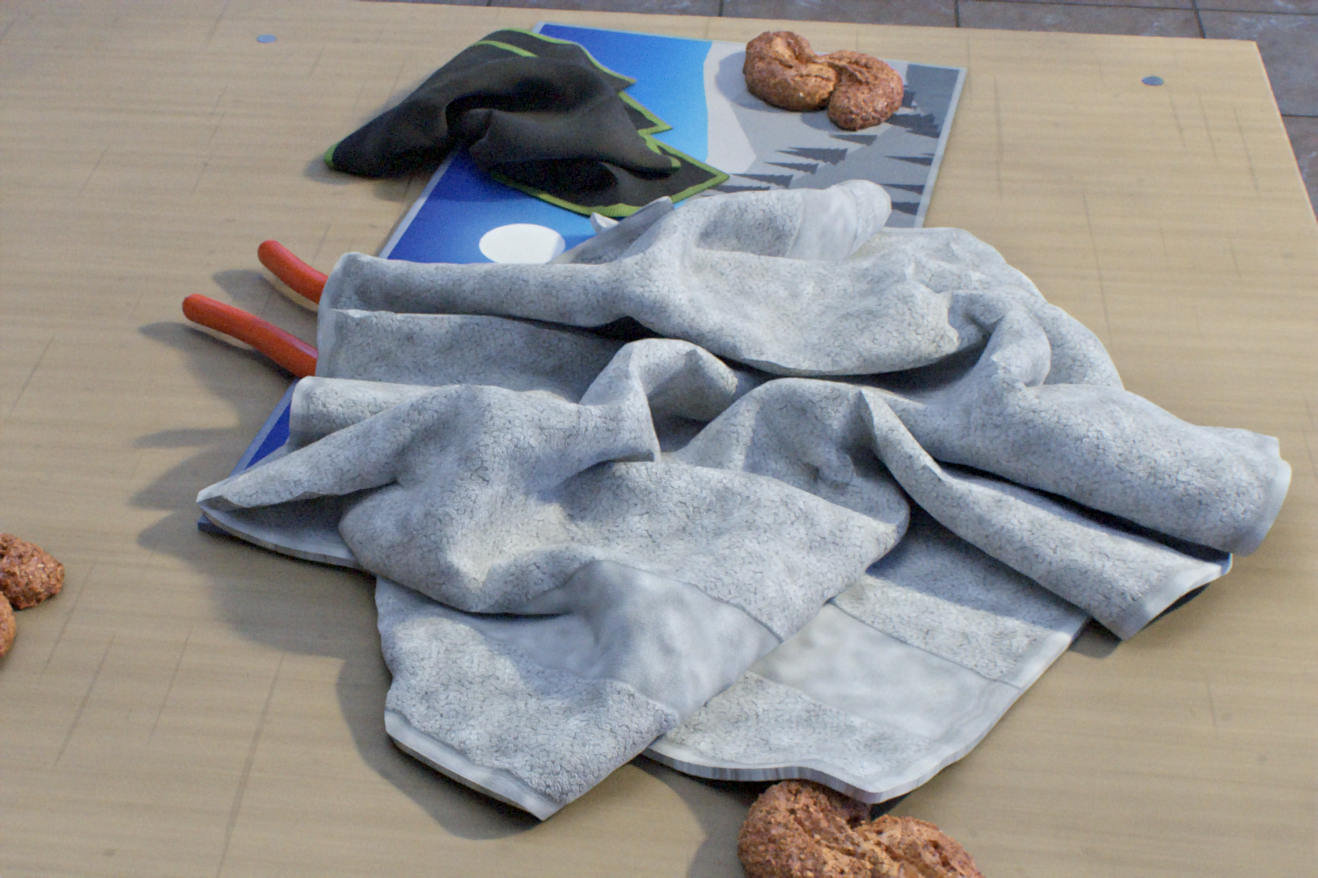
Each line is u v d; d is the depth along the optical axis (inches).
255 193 38.31
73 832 25.60
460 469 27.77
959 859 24.11
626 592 26.55
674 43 42.67
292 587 29.26
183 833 25.55
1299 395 32.49
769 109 40.25
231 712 27.25
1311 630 28.10
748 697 27.05
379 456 28.85
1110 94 40.76
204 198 38.20
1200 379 32.89
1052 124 39.82
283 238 36.98
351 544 28.95
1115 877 24.67
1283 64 118.35
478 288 31.27
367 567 28.76
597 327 32.20
